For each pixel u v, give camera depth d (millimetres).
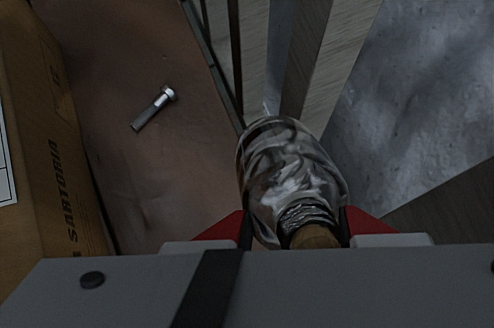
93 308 121
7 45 281
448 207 204
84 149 386
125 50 407
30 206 249
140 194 381
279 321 110
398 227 274
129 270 135
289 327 108
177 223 376
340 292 118
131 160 387
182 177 383
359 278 123
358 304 114
